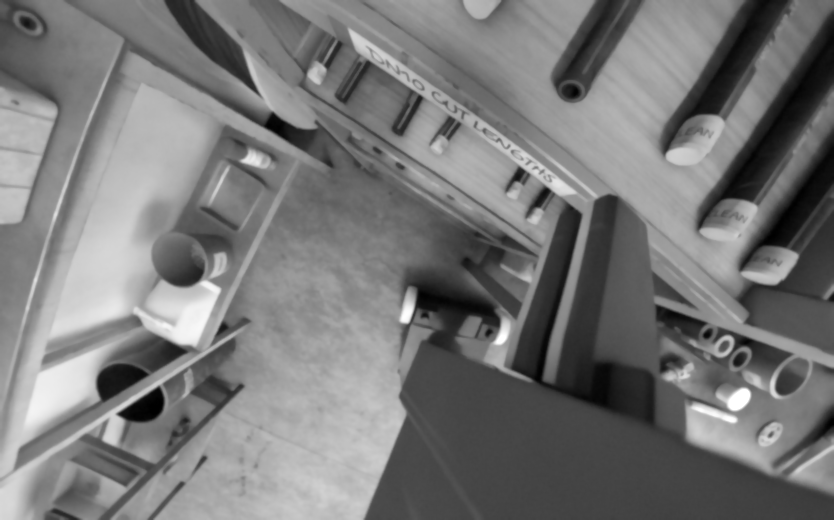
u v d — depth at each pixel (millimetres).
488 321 1097
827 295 137
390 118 381
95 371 823
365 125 380
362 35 119
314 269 1193
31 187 285
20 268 305
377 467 1456
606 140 138
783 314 146
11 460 408
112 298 748
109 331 764
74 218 328
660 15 126
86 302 673
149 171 652
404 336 1294
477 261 1244
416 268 1229
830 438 423
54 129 277
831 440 421
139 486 731
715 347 302
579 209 165
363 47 130
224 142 604
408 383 74
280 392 1308
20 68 260
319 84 364
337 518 1523
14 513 769
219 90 707
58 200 293
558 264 64
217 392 1283
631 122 136
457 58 124
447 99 133
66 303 621
